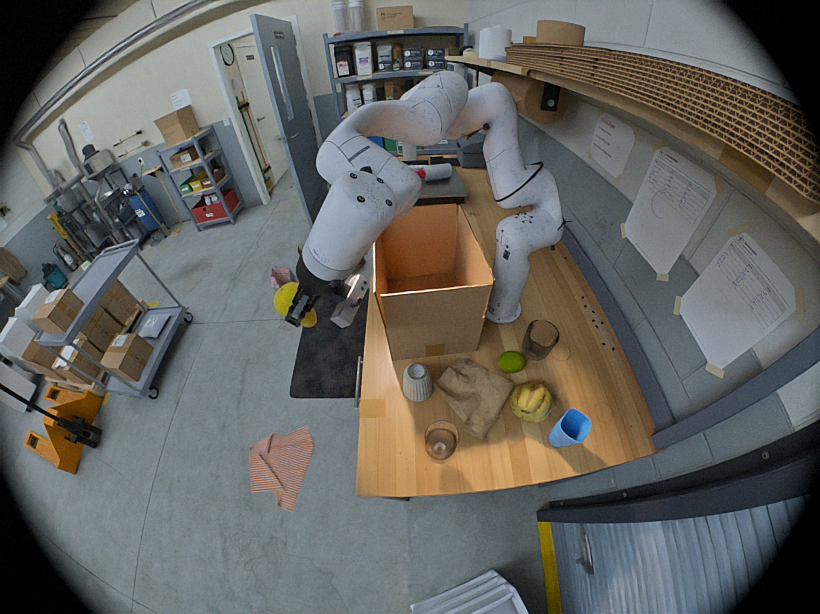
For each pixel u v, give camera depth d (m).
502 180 0.539
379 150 0.303
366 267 2.320
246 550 1.011
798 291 0.207
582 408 0.593
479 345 0.733
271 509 1.164
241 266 2.475
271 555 1.008
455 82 0.374
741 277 0.321
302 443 1.389
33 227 2.225
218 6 1.458
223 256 2.625
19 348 1.299
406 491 0.511
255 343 1.868
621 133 0.591
